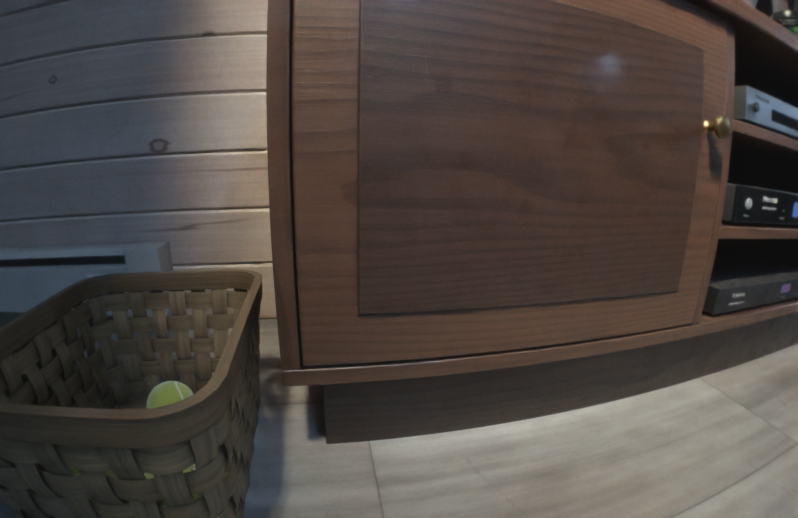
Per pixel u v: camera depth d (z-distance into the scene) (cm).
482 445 44.6
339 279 35.2
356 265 35.1
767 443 36.8
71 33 58.5
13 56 56.5
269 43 28.8
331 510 34.8
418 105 31.9
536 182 35.6
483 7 30.4
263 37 66.6
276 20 28.3
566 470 39.3
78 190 67.3
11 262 67.3
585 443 43.5
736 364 57.3
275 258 33.6
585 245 38.5
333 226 33.8
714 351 54.4
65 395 35.9
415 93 31.6
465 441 45.5
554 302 40.0
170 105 66.8
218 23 64.3
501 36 31.4
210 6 63.0
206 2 62.6
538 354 41.5
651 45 33.8
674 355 52.1
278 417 49.5
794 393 45.8
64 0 56.3
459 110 32.6
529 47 32.0
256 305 41.5
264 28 66.1
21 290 63.7
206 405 22.5
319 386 57.5
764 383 50.5
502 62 32.0
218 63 66.4
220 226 74.8
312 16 28.7
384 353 38.0
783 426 39.1
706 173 39.6
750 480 31.8
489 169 34.5
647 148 36.8
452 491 37.5
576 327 41.5
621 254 39.7
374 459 42.4
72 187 66.8
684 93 35.9
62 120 62.9
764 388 49.1
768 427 39.8
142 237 72.4
